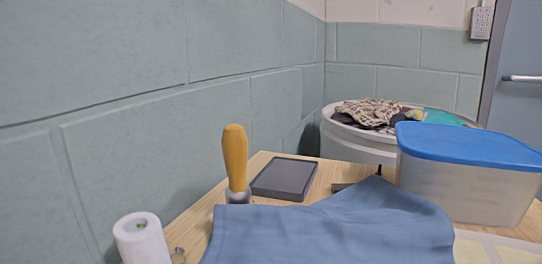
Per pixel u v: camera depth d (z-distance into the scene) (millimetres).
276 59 681
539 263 226
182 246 288
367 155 676
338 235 262
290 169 466
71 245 214
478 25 914
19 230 173
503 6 873
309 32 958
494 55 938
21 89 167
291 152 897
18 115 167
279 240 265
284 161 500
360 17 1138
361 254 252
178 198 378
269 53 634
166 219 355
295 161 499
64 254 208
